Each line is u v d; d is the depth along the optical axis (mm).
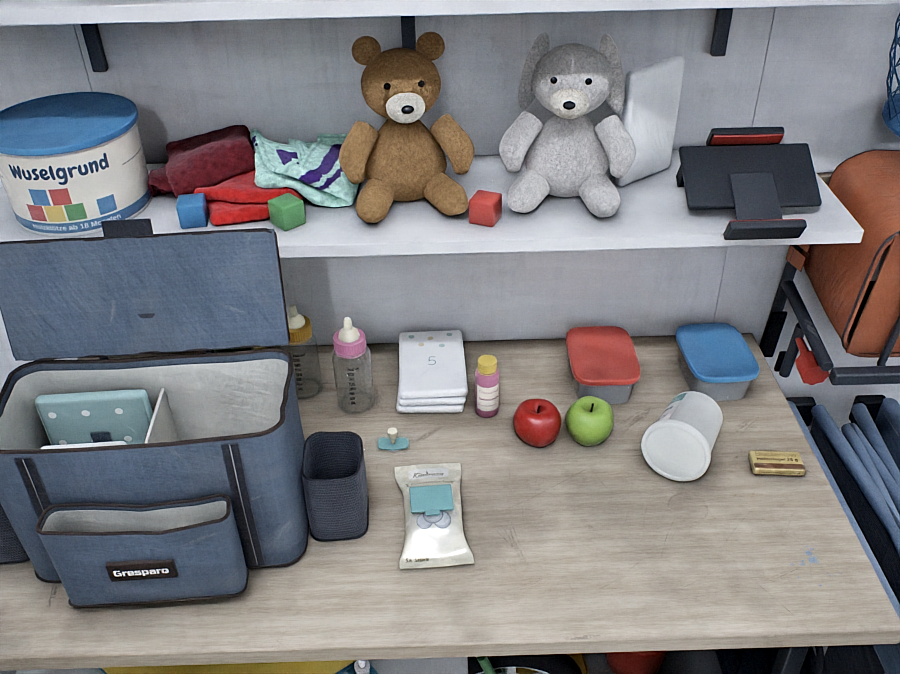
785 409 1393
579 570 1141
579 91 1098
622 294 1514
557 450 1325
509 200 1157
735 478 1271
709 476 1275
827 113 1324
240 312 1117
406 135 1164
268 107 1299
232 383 1173
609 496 1247
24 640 1070
